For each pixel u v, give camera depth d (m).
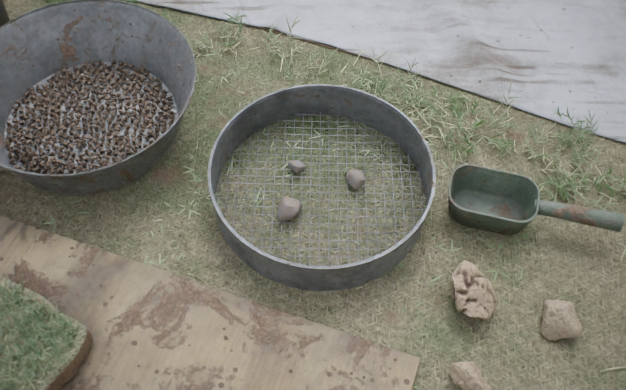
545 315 0.918
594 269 0.986
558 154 1.078
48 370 0.835
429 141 1.110
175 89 1.138
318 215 1.029
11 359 0.834
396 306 0.949
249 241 1.002
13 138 1.097
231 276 0.970
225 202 1.039
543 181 1.070
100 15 1.144
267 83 1.173
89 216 1.021
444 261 0.989
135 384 0.871
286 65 1.197
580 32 1.249
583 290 0.967
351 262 0.986
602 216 0.968
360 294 0.958
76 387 0.867
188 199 1.041
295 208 0.999
